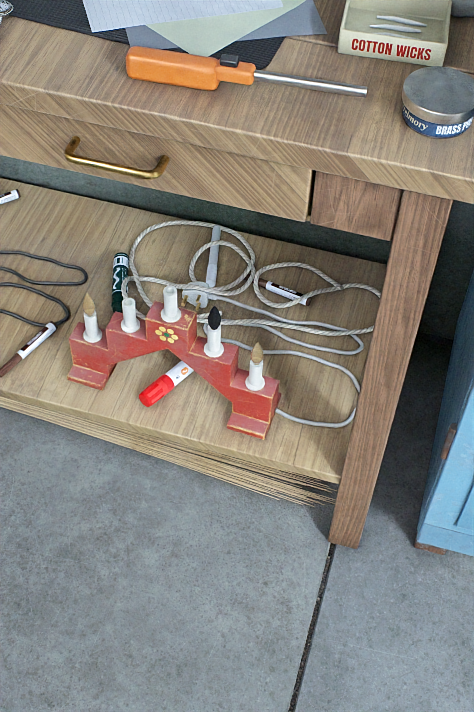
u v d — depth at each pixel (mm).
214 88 965
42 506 1581
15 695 1392
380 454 1328
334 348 1557
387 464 1651
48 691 1397
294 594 1501
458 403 1308
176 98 963
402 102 971
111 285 1625
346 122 948
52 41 1014
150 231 1705
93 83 973
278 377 1518
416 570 1533
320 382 1515
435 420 1710
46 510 1576
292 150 935
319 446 1442
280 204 1031
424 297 1074
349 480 1399
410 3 1047
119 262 1623
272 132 935
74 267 1641
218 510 1587
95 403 1477
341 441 1449
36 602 1479
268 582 1512
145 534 1556
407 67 1007
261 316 1594
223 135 945
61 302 1591
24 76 977
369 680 1422
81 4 1053
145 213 1733
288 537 1561
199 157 1013
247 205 1046
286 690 1409
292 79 945
